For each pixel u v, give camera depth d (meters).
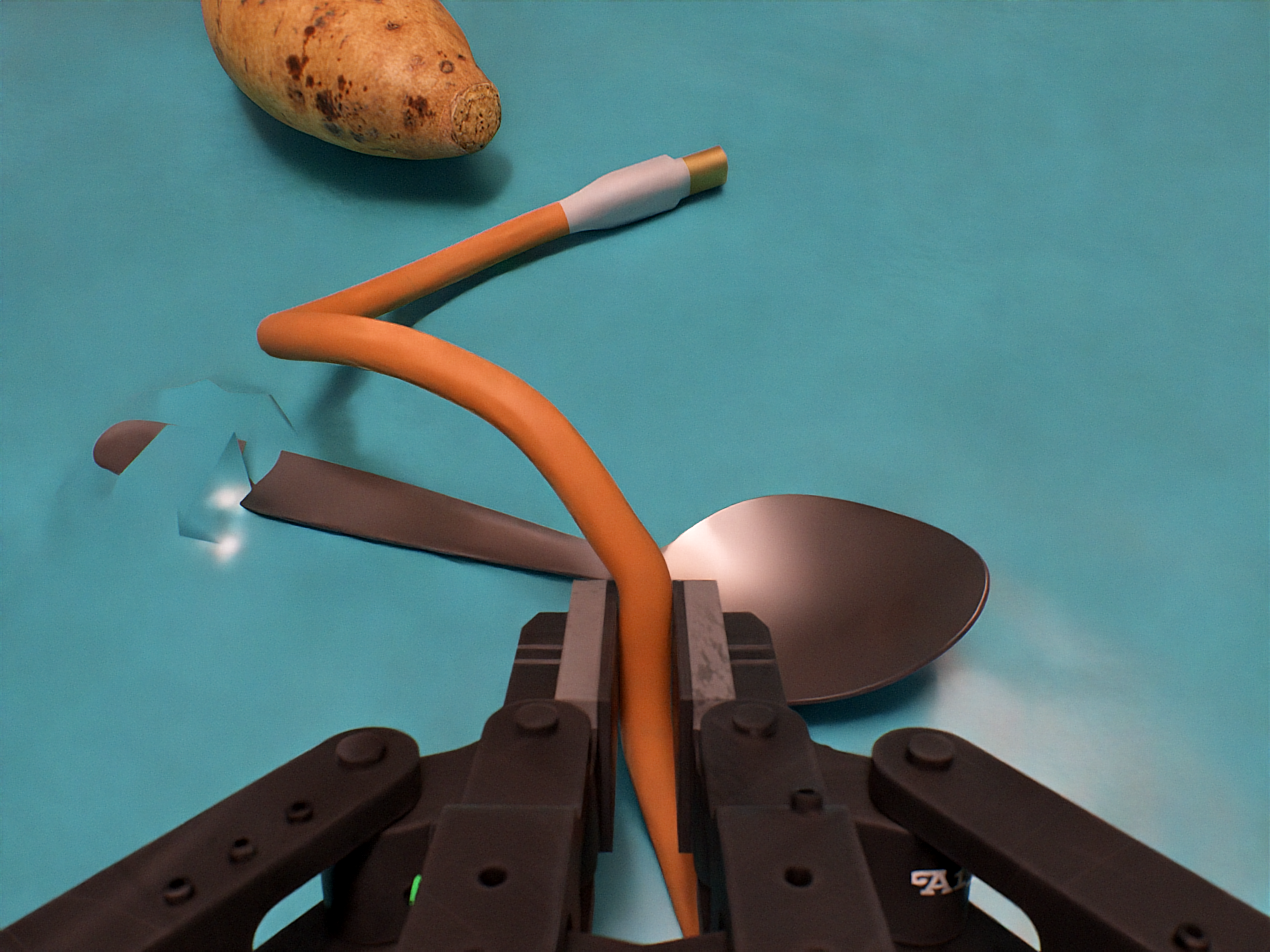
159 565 0.204
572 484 0.146
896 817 0.107
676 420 0.219
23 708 0.190
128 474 0.208
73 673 0.193
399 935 0.111
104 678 0.192
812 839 0.090
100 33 0.331
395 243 0.259
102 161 0.290
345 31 0.239
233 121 0.296
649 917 0.161
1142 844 0.097
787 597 0.189
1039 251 0.239
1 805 0.180
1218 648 0.179
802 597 0.188
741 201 0.258
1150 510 0.196
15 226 0.276
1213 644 0.180
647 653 0.150
